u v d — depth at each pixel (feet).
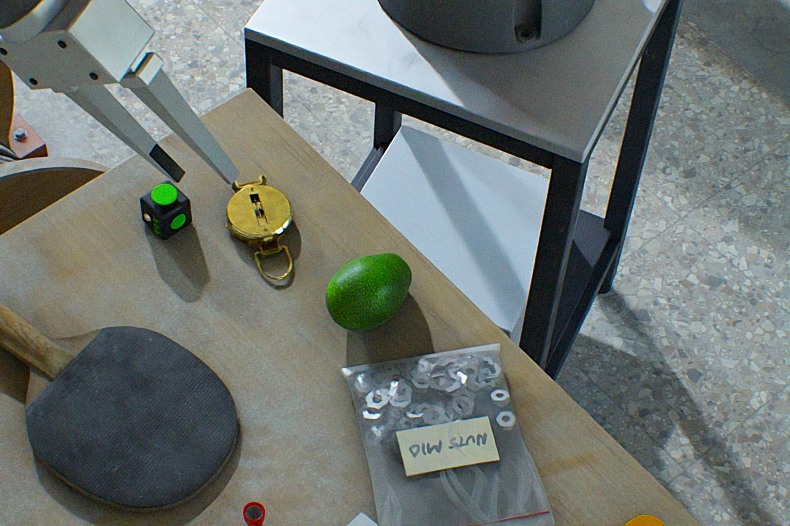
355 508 4.135
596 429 4.294
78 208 4.655
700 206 7.996
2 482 4.133
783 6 8.836
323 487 4.167
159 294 4.493
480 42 5.403
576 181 5.321
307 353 4.401
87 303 4.467
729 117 8.342
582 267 7.151
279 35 5.456
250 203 4.626
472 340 4.443
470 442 4.167
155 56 3.430
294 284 4.529
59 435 4.169
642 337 7.536
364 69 5.380
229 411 4.257
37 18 3.355
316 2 5.552
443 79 5.366
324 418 4.286
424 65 5.399
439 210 6.886
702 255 7.822
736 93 8.442
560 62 5.431
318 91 8.336
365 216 4.674
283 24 5.486
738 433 7.252
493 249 6.779
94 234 4.604
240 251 4.588
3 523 4.065
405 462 4.128
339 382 4.351
